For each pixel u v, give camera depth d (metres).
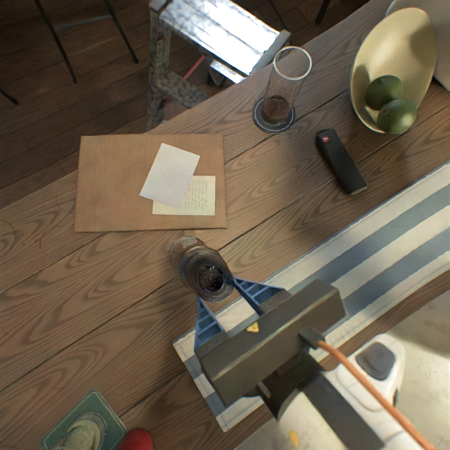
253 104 0.654
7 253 0.568
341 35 0.697
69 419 0.512
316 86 0.668
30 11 1.858
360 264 0.583
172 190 0.600
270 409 0.257
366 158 0.633
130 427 0.512
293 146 0.635
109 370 0.529
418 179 0.625
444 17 0.609
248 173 0.618
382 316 0.564
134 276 0.566
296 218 0.600
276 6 1.939
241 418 0.519
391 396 0.235
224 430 0.514
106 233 0.587
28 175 1.648
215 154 0.621
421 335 0.642
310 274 0.576
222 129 0.638
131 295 0.558
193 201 0.597
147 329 0.546
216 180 0.608
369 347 0.249
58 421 0.512
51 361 0.530
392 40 0.612
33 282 0.558
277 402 0.247
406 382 0.622
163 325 0.548
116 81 1.791
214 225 0.588
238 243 0.585
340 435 0.201
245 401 0.524
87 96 1.763
